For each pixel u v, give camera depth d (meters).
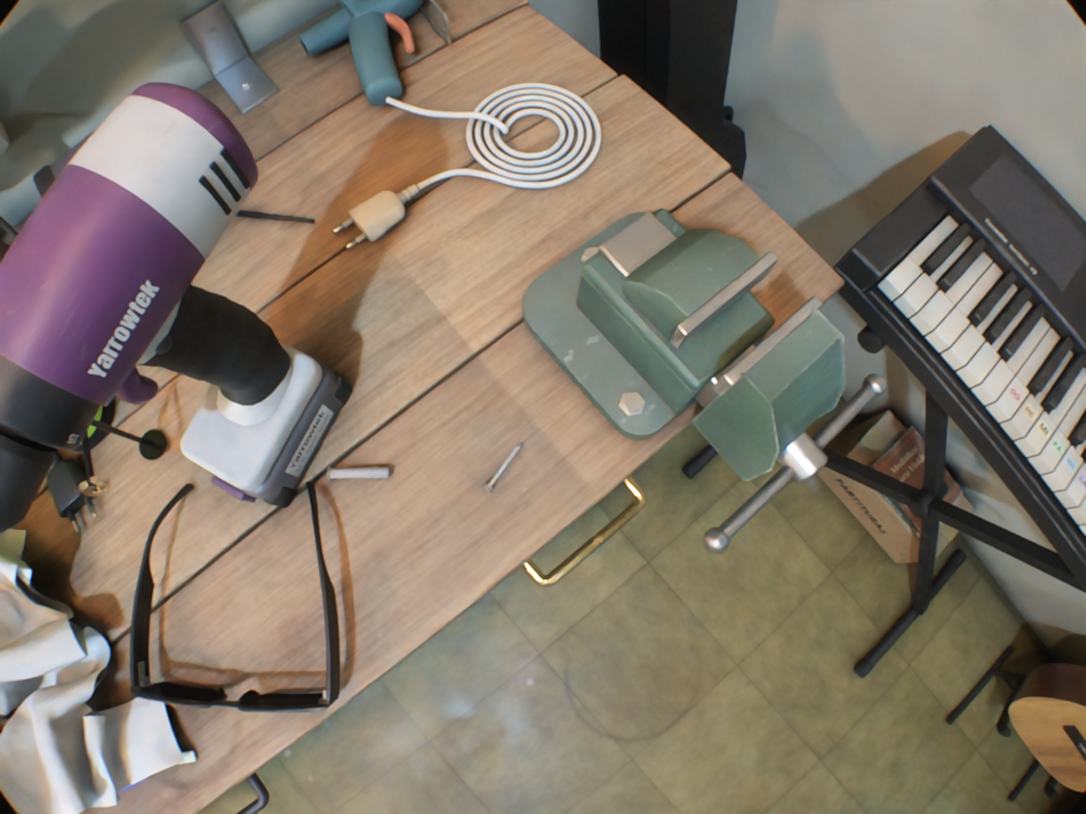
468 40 0.497
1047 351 0.506
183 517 0.380
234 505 0.383
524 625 1.194
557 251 0.437
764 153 1.032
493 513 0.386
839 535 1.247
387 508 0.385
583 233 0.441
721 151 0.906
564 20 0.753
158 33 0.417
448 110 0.474
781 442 0.314
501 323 0.421
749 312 0.345
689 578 1.222
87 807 0.276
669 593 1.214
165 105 0.184
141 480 0.387
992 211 0.527
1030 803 1.066
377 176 0.455
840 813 1.081
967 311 0.515
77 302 0.172
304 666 0.357
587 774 1.112
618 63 0.740
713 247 0.316
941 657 1.171
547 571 1.224
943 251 0.520
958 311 0.515
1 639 0.304
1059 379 0.496
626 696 1.156
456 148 0.462
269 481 0.347
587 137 0.461
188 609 0.364
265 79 0.482
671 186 0.454
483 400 0.406
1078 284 0.508
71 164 0.177
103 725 0.310
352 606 0.368
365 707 1.142
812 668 1.170
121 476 0.387
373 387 0.407
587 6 0.755
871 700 1.149
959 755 1.108
